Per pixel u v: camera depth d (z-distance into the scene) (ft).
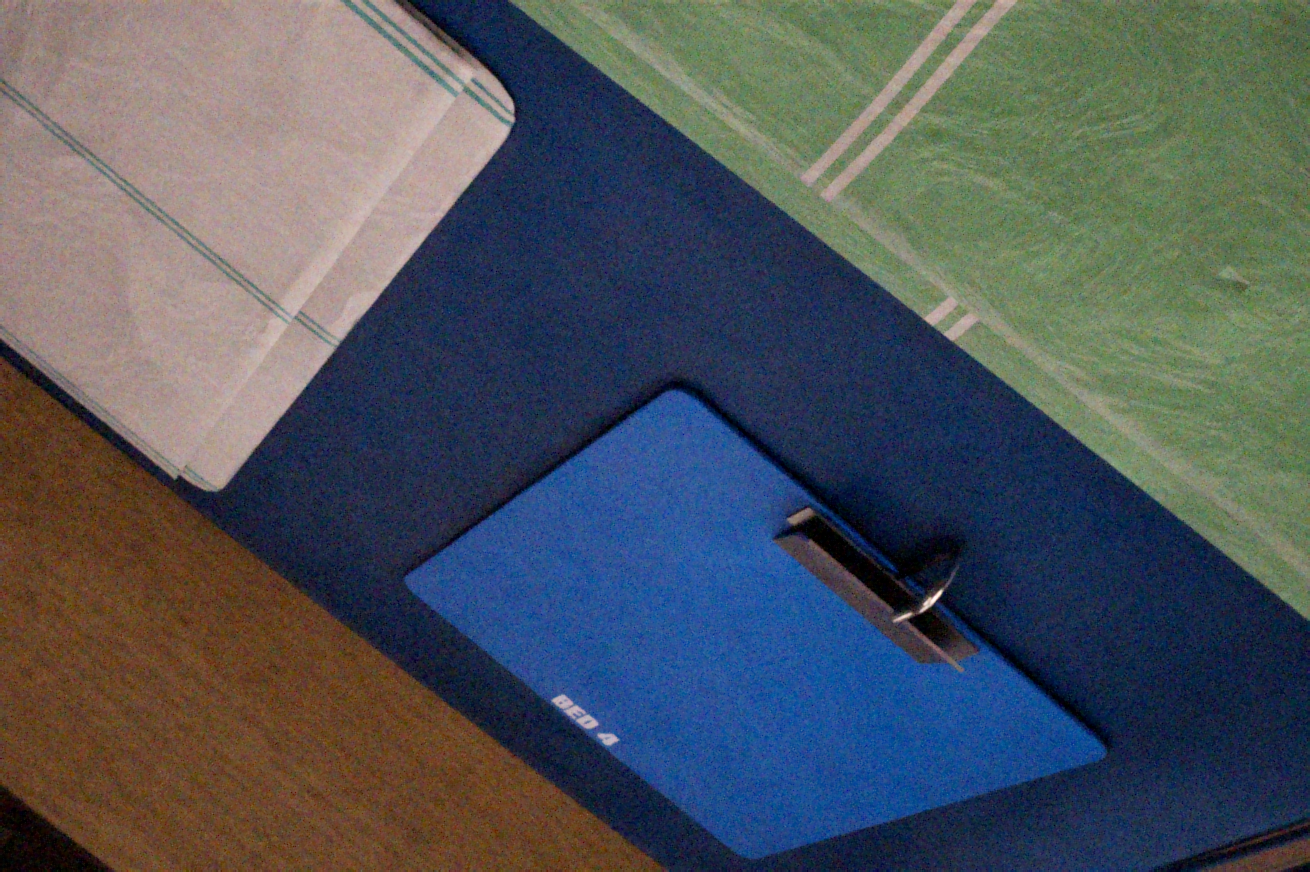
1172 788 3.019
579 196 2.699
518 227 2.817
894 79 2.204
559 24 2.419
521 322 2.985
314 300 3.211
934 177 2.279
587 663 3.626
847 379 2.698
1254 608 2.619
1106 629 2.814
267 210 3.061
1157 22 1.971
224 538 4.317
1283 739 2.796
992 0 2.057
